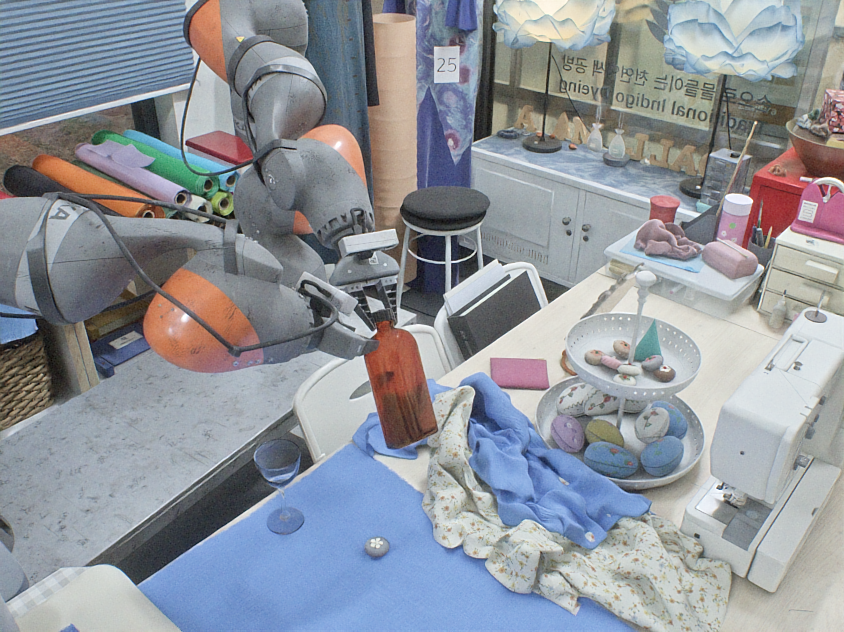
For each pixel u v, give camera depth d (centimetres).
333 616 113.7
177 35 233.5
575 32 284.1
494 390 146.4
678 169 299.6
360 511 131.9
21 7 196.9
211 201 214.5
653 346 139.2
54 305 82.8
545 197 304.2
